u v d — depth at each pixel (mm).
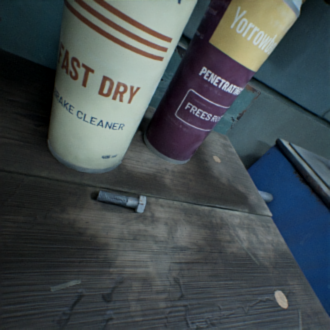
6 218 115
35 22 214
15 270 101
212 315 132
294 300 175
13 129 158
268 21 140
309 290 193
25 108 179
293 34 276
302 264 295
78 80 115
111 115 129
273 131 403
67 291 105
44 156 155
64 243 120
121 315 109
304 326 162
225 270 162
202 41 160
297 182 327
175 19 103
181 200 195
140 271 130
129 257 132
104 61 106
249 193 265
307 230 299
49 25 217
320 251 279
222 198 228
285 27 148
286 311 163
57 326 95
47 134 171
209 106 182
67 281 108
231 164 298
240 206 235
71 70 114
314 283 278
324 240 278
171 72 272
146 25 98
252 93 316
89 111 125
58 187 142
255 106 353
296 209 319
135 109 136
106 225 140
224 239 185
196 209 195
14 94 185
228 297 147
